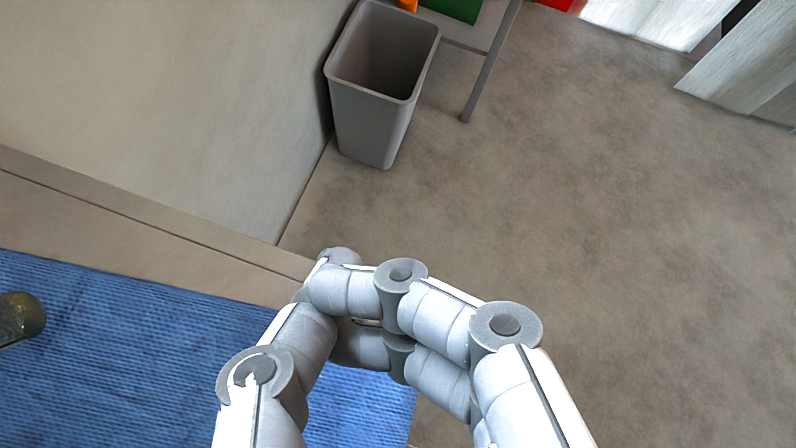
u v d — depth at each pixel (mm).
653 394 1346
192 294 289
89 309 278
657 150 1699
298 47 1006
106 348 271
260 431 98
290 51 970
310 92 1201
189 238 304
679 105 1797
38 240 293
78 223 300
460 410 120
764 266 1557
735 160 1722
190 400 265
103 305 280
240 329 284
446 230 1476
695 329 1440
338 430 265
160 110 609
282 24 883
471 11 1359
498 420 88
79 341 270
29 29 392
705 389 1369
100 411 258
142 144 597
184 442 256
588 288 1453
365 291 125
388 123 1251
